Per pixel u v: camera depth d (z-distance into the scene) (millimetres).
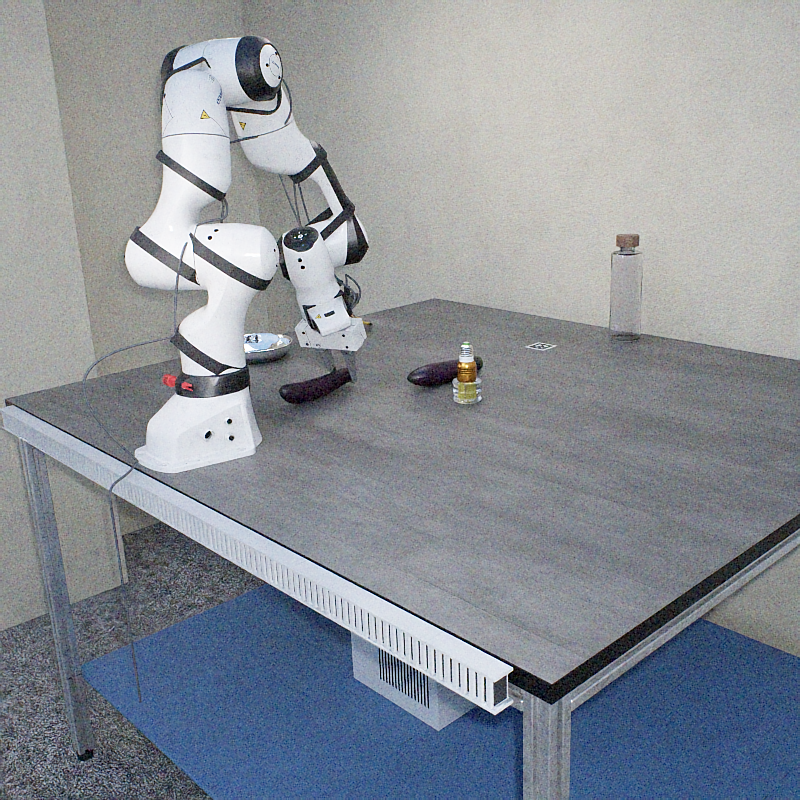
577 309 2518
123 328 3270
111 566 3036
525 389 1894
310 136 3203
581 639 1015
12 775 2201
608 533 1258
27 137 2585
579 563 1181
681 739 1880
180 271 1512
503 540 1251
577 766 1817
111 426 1775
